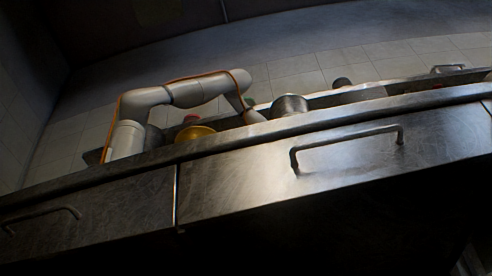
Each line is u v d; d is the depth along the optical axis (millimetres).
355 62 1977
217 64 2052
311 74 1919
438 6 2457
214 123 1300
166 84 985
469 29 2225
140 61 2184
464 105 708
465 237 929
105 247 570
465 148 633
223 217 571
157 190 602
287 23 2332
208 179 613
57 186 601
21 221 568
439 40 2123
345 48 2079
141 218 566
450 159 618
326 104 1376
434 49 2053
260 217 619
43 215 576
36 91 1761
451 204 766
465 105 708
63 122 1840
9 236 545
